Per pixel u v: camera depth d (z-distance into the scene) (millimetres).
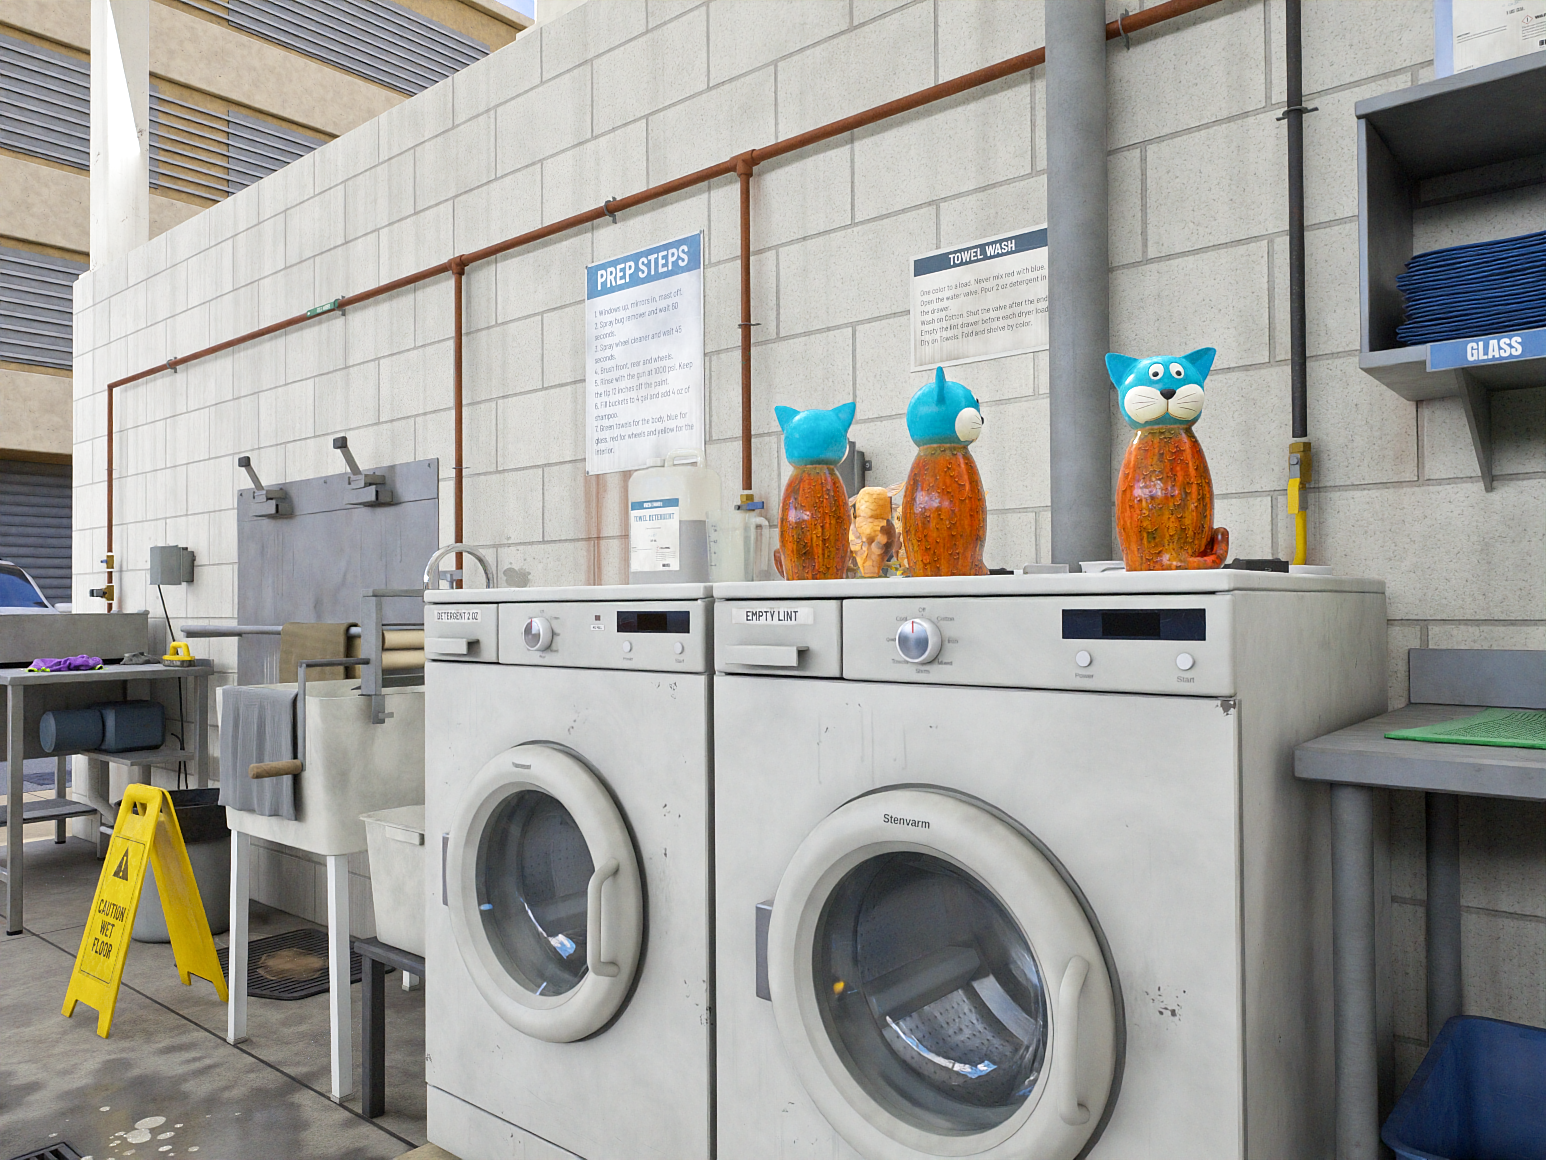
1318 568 1440
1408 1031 1608
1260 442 1747
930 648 1244
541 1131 1722
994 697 1218
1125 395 1209
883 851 1280
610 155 2747
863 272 2246
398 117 3375
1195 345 1814
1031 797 1188
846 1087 1303
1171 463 1174
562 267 2864
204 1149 2140
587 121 2804
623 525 2706
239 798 2526
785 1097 1405
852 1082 1306
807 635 1383
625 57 2714
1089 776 1146
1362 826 1122
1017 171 2024
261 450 3941
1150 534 1179
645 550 2135
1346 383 1668
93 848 4862
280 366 3853
